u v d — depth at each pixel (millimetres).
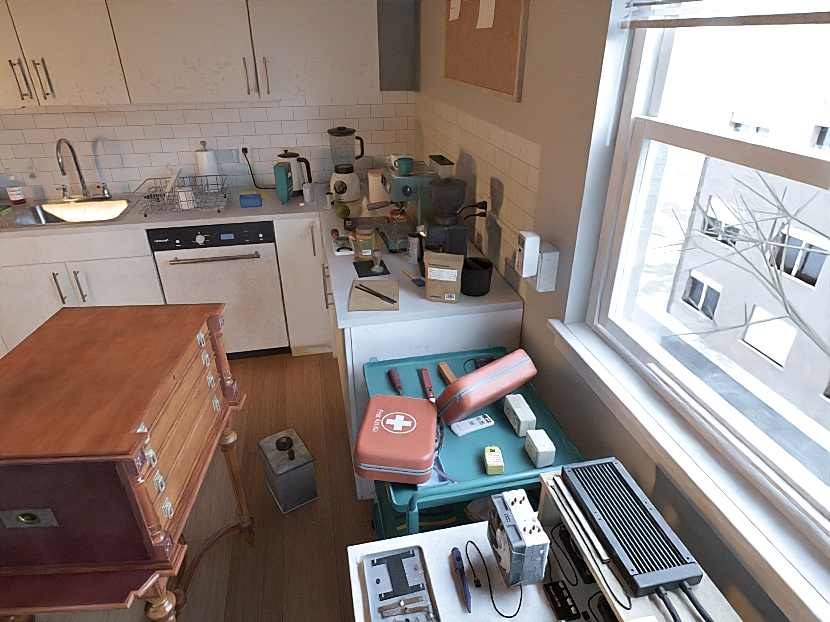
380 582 1007
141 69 2462
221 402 1571
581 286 1441
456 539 1095
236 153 3027
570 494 1030
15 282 2518
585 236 1369
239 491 1799
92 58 2402
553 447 1258
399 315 1672
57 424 1028
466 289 1773
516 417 1367
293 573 1854
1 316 2578
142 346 1287
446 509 1584
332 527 2027
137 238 2544
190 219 2547
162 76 2493
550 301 1560
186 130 2917
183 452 1283
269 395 2775
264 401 2729
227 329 2878
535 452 1268
